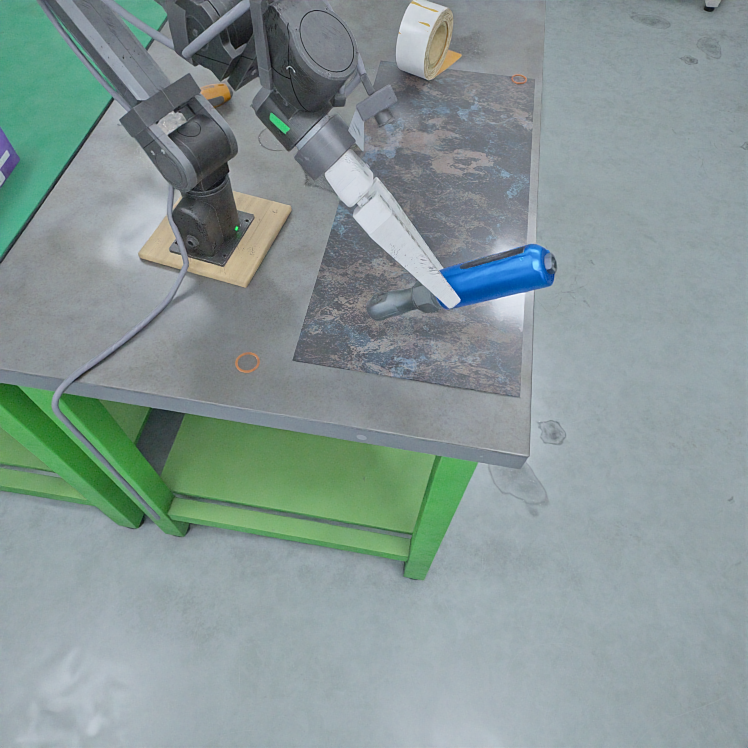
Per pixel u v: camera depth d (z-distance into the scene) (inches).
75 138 35.13
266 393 26.12
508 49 41.73
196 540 54.49
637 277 73.69
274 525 48.29
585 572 53.94
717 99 94.32
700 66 99.22
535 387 64.53
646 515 57.04
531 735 47.05
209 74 39.09
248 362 26.98
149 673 48.62
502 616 51.68
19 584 52.11
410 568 49.37
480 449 25.07
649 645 50.85
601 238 77.23
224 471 50.09
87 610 51.08
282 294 29.22
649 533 56.09
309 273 30.02
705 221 79.38
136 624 50.56
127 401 27.16
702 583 53.78
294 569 53.31
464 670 49.33
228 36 18.95
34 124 35.68
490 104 38.13
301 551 54.19
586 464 59.73
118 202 32.37
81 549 53.82
